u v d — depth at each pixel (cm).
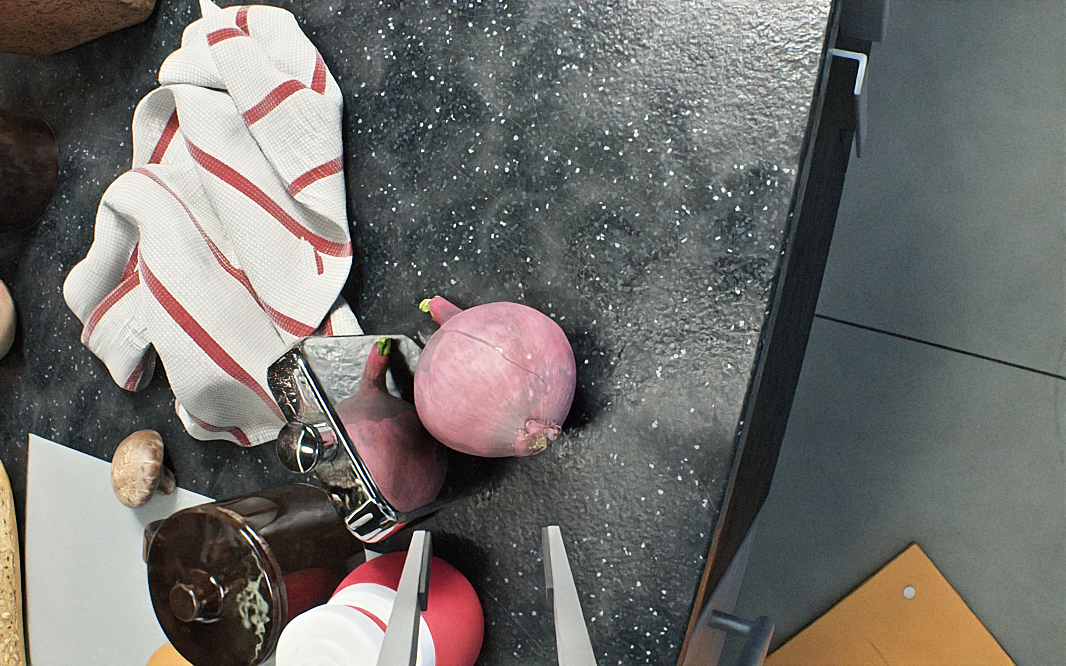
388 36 46.2
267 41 46.6
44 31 49.9
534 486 44.0
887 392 120.8
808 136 39.0
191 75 45.2
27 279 56.7
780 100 39.3
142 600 53.7
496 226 44.3
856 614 121.6
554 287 43.4
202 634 40.8
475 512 45.2
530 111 43.5
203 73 45.3
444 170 45.2
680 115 40.9
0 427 58.3
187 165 47.0
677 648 41.8
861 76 46.4
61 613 56.8
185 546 41.0
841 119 62.6
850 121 62.4
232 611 40.1
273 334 47.5
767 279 39.8
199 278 44.4
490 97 44.2
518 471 44.3
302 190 45.2
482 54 44.3
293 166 45.5
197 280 44.2
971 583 117.0
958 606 116.5
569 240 43.0
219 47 45.0
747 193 40.0
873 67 119.7
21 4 45.0
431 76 45.3
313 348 36.9
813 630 123.8
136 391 51.3
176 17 51.4
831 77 51.7
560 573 26.2
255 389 45.7
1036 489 113.6
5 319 53.9
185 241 44.5
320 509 46.0
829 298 123.3
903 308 119.7
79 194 54.7
